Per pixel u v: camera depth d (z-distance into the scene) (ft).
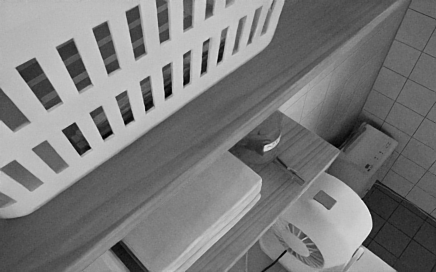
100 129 0.871
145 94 0.917
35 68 0.965
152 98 0.933
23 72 0.958
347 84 4.703
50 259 0.772
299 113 3.965
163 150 0.945
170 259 1.644
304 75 1.114
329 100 4.523
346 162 5.459
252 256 3.337
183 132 0.981
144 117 0.896
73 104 0.681
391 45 5.147
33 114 0.625
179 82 0.908
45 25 0.529
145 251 1.672
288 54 1.174
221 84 1.093
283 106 3.495
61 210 0.843
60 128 0.698
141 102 0.843
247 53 1.084
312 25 1.269
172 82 0.892
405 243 6.267
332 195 2.635
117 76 0.720
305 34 1.238
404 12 4.710
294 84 1.091
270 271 3.251
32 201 0.786
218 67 1.008
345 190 2.662
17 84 0.561
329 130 5.443
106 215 0.833
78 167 0.829
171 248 1.675
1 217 0.781
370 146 5.606
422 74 5.073
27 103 0.599
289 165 2.234
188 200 1.828
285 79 1.102
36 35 0.529
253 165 2.238
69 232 0.809
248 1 0.895
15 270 0.759
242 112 1.022
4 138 0.612
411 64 5.102
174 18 0.731
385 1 1.354
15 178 0.890
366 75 5.157
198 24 0.805
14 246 0.791
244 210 1.926
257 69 1.132
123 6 0.613
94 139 0.803
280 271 3.186
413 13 4.663
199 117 1.013
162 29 1.058
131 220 0.838
